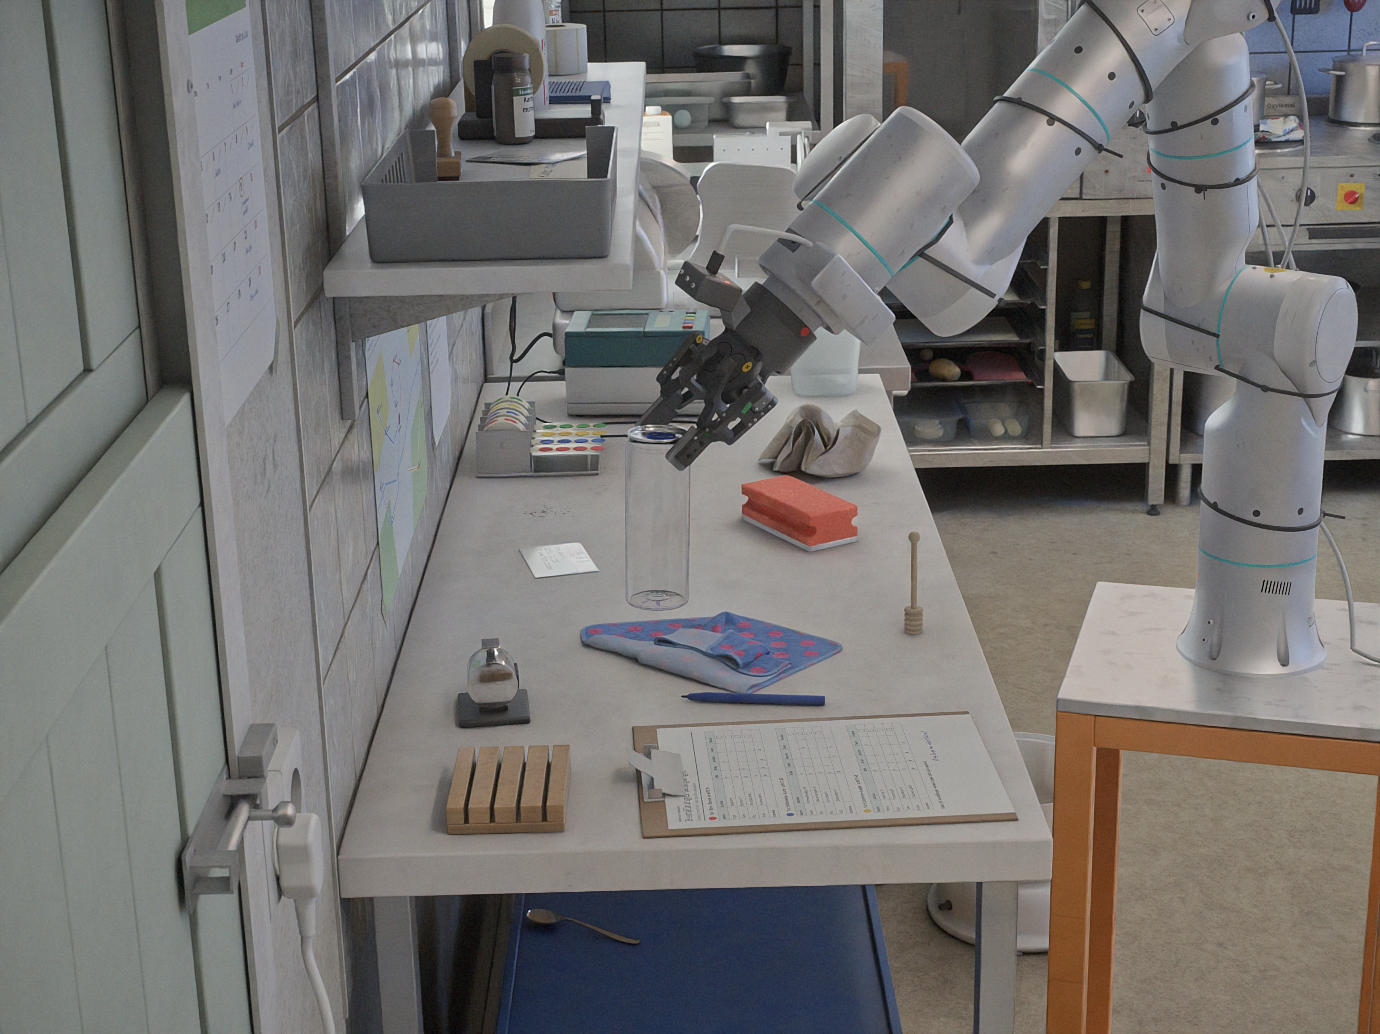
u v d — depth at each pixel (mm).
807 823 1849
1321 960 3379
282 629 1614
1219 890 3598
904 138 1876
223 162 1428
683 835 1835
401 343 2323
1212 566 2334
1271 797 3923
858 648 2233
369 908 2003
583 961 2289
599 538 2582
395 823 1872
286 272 1655
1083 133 2007
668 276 3630
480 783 1884
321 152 1833
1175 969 3361
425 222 1748
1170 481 5718
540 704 2111
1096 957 2725
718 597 2383
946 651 2220
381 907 1858
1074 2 4977
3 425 883
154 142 1088
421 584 2445
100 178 1026
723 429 1873
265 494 1561
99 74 1029
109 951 942
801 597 2378
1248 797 3925
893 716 2059
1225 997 3281
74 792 894
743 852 1820
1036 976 3348
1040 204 2016
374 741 2037
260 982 1218
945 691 2121
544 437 2889
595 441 2863
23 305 914
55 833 866
